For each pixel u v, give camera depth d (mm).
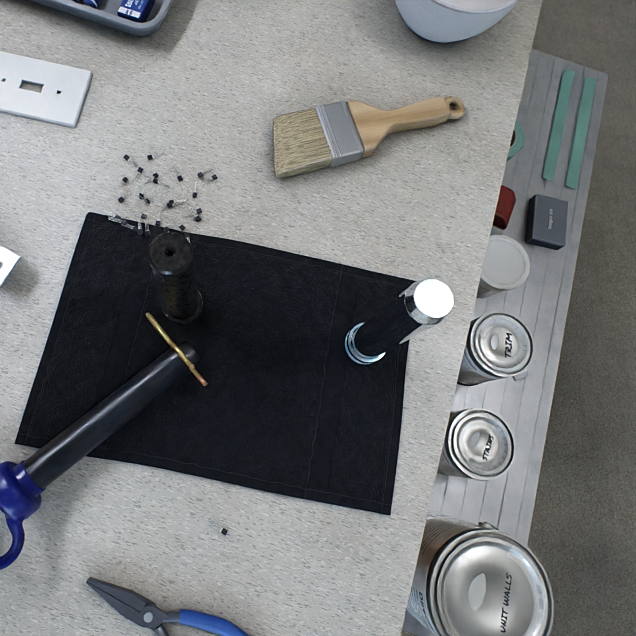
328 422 464
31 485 404
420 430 471
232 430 457
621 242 1560
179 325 477
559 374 1447
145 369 441
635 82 1708
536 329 942
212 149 528
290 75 555
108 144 522
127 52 550
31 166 511
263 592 430
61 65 535
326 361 478
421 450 467
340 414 466
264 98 546
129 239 495
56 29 551
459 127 552
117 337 471
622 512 1366
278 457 454
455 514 855
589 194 1594
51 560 427
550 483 1372
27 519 433
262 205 516
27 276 484
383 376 477
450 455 757
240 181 521
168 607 423
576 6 1771
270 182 523
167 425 455
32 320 474
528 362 798
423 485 459
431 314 322
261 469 451
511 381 916
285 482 449
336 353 480
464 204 530
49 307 478
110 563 429
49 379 458
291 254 501
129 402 427
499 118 558
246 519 443
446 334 495
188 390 463
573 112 1063
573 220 1001
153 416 456
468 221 526
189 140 529
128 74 543
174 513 441
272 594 430
